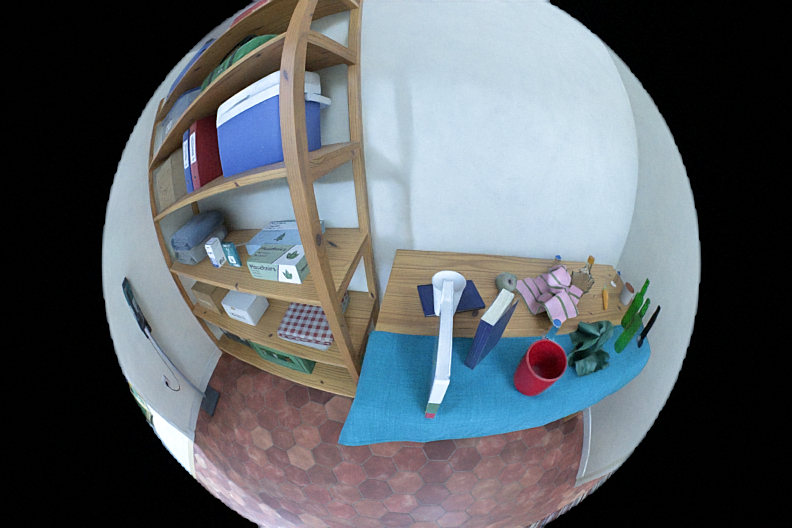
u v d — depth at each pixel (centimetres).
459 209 83.1
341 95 61.5
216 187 40.6
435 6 29.2
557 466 47.0
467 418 38.5
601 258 82.0
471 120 62.5
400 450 83.4
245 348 120.2
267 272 63.6
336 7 25.7
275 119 39.7
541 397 38.2
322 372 113.4
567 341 50.4
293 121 31.2
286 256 64.3
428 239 92.7
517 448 72.9
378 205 86.7
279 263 61.2
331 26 38.6
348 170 79.4
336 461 74.7
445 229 88.9
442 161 73.2
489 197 78.2
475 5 23.1
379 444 86.4
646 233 49.2
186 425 39.9
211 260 70.5
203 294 88.5
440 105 61.0
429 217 86.9
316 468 68.1
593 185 63.4
